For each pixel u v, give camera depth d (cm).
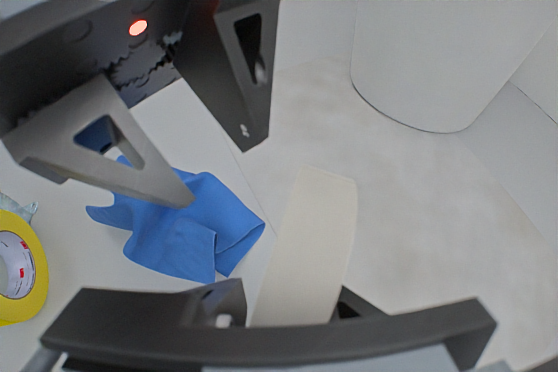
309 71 46.3
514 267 27.8
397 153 36.8
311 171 8.6
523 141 40.1
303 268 6.3
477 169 35.8
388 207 32.2
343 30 56.1
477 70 27.4
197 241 26.7
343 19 59.5
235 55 6.9
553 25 35.8
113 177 5.9
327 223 6.9
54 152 5.1
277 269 6.3
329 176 8.6
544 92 43.9
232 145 36.7
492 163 36.9
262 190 33.0
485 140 39.4
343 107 41.3
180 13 6.3
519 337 23.1
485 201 32.9
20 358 19.7
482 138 39.7
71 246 27.9
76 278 25.9
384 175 34.7
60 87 5.0
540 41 39.8
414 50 29.0
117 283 26.1
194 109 40.8
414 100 34.9
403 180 34.4
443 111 34.7
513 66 27.2
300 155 36.0
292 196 7.2
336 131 38.5
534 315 24.3
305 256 6.4
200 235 26.7
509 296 25.9
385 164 35.7
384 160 36.0
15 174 33.4
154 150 6.6
